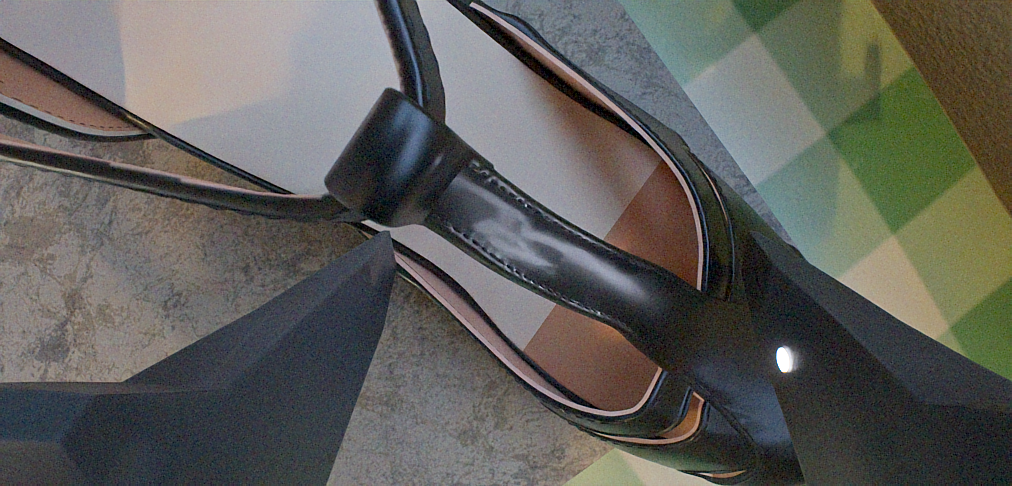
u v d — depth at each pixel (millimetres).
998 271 164
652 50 160
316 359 98
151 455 64
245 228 166
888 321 86
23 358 171
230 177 165
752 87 161
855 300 92
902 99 161
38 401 56
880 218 163
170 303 168
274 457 89
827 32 160
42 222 167
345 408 110
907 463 72
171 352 169
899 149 162
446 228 56
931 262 164
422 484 171
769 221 163
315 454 101
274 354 87
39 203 167
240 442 80
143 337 169
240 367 81
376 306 119
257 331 90
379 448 170
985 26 156
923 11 172
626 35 160
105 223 167
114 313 169
